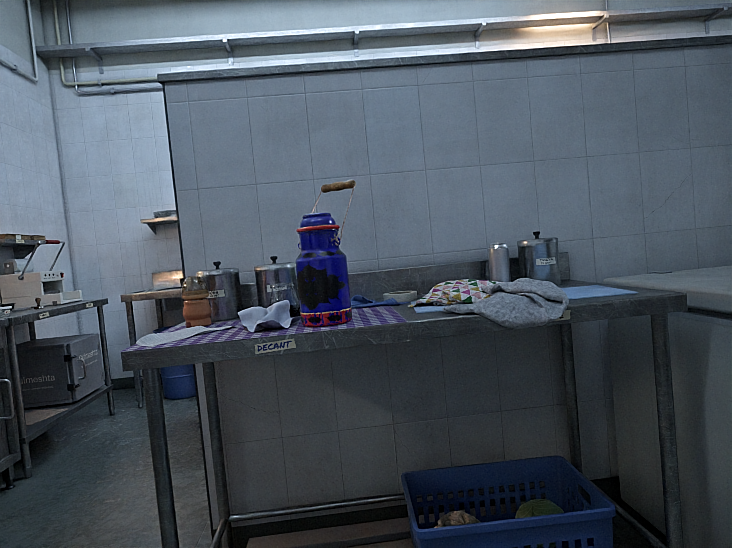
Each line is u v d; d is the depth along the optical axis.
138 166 4.516
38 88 4.242
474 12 4.694
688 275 1.625
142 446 3.033
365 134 1.806
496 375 1.873
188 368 4.035
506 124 1.843
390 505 1.860
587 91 1.861
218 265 1.635
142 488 2.449
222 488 1.739
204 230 1.775
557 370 1.890
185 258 1.773
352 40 4.619
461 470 1.675
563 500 1.675
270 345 1.180
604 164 1.876
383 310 1.456
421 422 1.858
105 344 3.746
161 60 4.498
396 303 1.558
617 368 1.747
